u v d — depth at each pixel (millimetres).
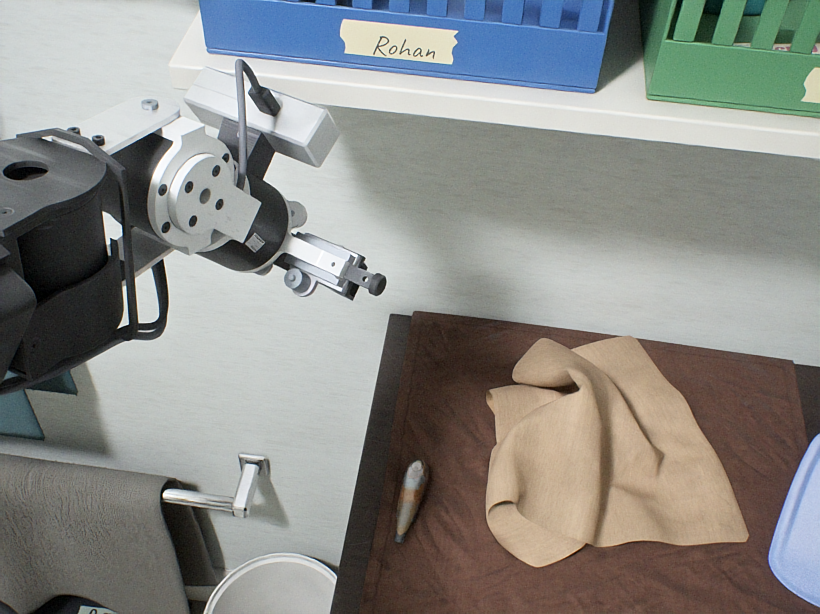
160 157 420
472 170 821
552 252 880
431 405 871
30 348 368
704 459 828
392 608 732
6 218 341
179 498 1182
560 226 855
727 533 780
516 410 850
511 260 895
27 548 1321
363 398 1094
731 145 529
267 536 1385
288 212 529
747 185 791
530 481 764
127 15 752
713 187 798
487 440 846
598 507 761
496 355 917
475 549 770
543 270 899
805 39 491
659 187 806
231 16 529
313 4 517
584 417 756
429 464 826
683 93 525
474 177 826
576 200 829
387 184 846
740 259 854
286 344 1039
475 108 534
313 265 534
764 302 890
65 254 372
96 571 1322
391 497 801
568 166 803
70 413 1208
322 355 1045
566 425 757
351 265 523
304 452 1199
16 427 1054
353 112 792
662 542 780
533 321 955
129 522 1204
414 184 842
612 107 527
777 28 489
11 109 843
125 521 1203
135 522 1202
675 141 532
